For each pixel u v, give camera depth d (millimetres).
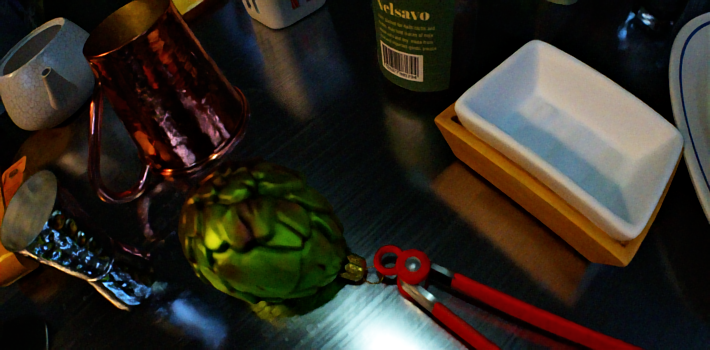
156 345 177
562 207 157
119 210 235
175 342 178
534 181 167
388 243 199
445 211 205
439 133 238
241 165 160
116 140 279
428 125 243
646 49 266
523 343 158
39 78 256
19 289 204
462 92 257
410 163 227
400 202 212
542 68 210
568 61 196
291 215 149
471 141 186
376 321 175
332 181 227
